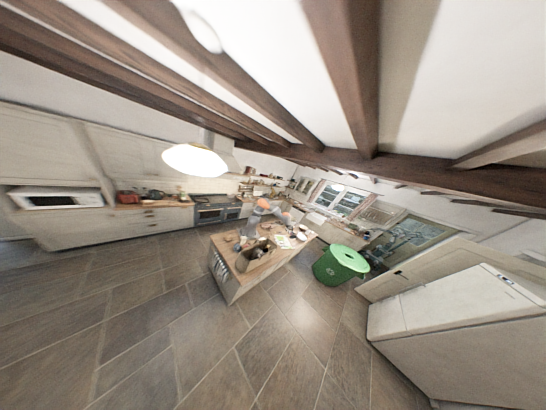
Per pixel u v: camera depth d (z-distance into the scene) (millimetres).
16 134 885
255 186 3609
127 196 1610
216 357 1060
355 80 280
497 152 399
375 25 217
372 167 912
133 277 1454
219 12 278
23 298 1082
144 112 1482
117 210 1523
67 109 1184
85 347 938
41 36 525
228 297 1389
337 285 2082
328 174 3625
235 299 1411
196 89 658
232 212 2942
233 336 1210
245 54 372
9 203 1094
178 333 1132
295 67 367
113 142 1323
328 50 232
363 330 1582
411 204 2538
